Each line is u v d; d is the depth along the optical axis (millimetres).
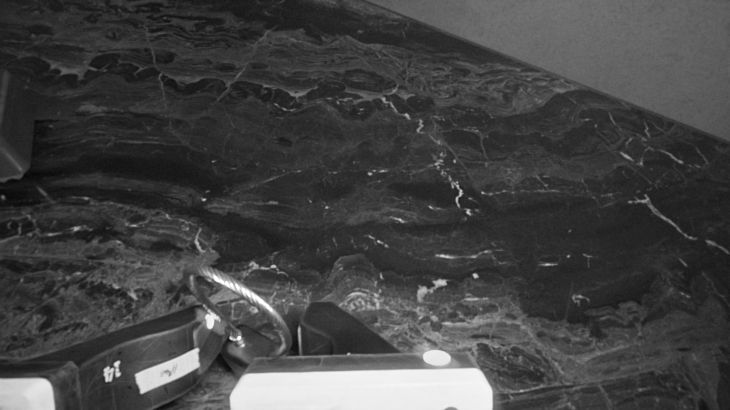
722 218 272
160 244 213
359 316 199
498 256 232
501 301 213
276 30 370
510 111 326
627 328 211
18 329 178
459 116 314
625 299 222
